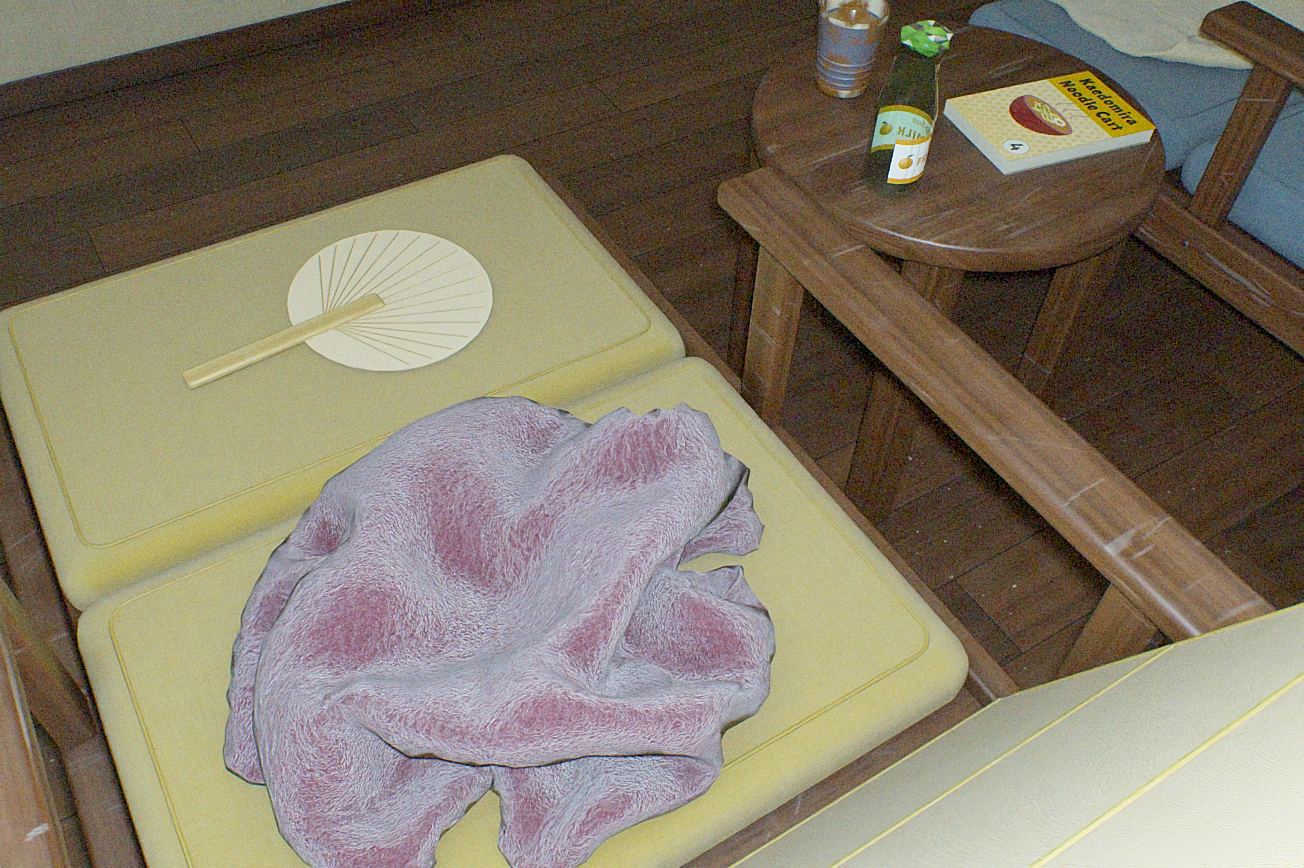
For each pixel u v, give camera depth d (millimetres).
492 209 1196
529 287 1114
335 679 746
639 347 1067
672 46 2199
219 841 732
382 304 1079
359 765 726
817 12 2309
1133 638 715
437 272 1118
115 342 1043
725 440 981
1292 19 1526
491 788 749
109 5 1936
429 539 829
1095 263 1203
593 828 712
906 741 871
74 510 913
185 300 1085
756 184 940
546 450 901
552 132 1988
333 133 1963
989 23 1524
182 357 1033
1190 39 1437
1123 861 317
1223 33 1163
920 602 880
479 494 839
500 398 905
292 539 855
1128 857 318
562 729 695
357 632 761
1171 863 295
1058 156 1101
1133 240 1836
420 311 1079
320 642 755
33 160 1881
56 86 1971
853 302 845
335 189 1856
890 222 1033
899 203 1053
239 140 1940
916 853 466
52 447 956
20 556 941
